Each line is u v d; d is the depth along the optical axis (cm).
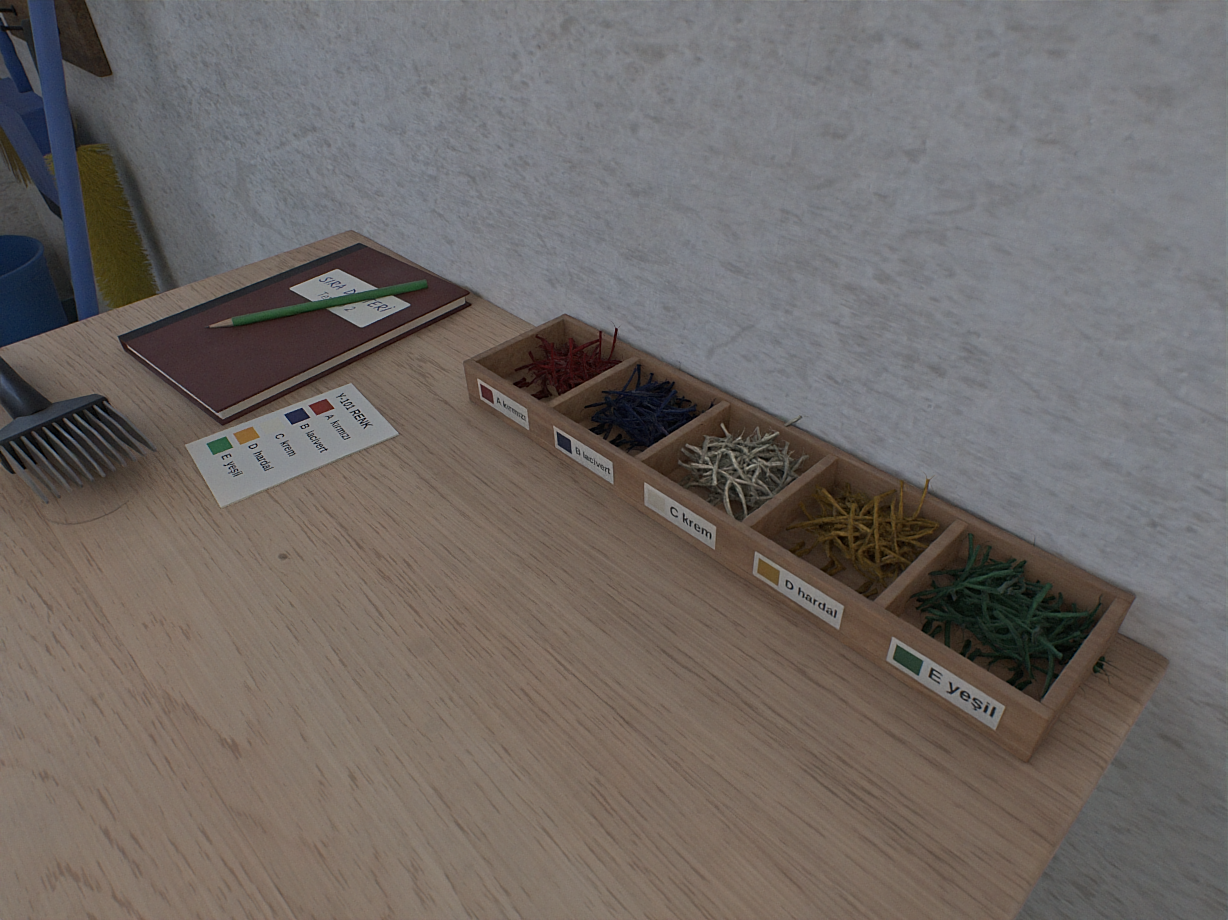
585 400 50.8
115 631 40.1
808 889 29.6
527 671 37.5
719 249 45.7
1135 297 31.4
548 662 37.8
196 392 54.4
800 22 36.2
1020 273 34.1
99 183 119.8
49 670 38.3
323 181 78.3
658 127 44.9
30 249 193.4
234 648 39.0
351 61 64.8
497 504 46.6
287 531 45.3
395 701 36.4
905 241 37.3
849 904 29.2
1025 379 36.1
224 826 32.1
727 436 48.4
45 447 46.9
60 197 92.1
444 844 31.3
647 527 44.7
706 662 37.6
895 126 35.2
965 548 40.9
